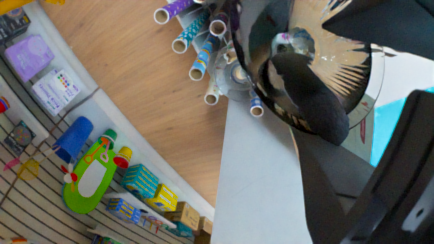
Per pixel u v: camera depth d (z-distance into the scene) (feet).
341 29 0.284
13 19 2.864
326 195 0.195
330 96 0.334
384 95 0.528
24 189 3.504
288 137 2.060
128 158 5.716
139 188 6.043
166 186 7.242
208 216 8.750
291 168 1.768
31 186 3.730
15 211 3.073
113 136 5.359
